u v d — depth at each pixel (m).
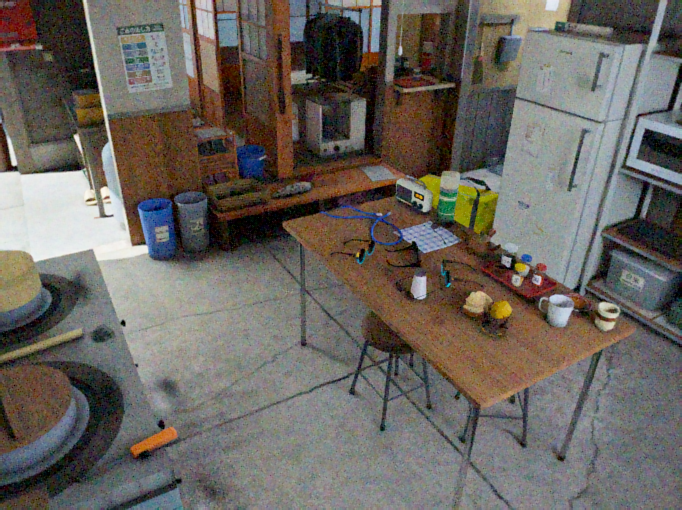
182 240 3.577
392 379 2.557
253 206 3.622
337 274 2.074
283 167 3.968
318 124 4.254
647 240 2.856
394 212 2.553
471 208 3.687
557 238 3.018
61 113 4.706
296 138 4.755
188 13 4.966
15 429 1.257
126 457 1.332
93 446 1.373
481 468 2.117
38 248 3.593
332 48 6.021
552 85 2.803
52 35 4.407
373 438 2.243
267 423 2.304
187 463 2.113
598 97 2.590
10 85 4.400
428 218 2.502
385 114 4.230
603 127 2.654
